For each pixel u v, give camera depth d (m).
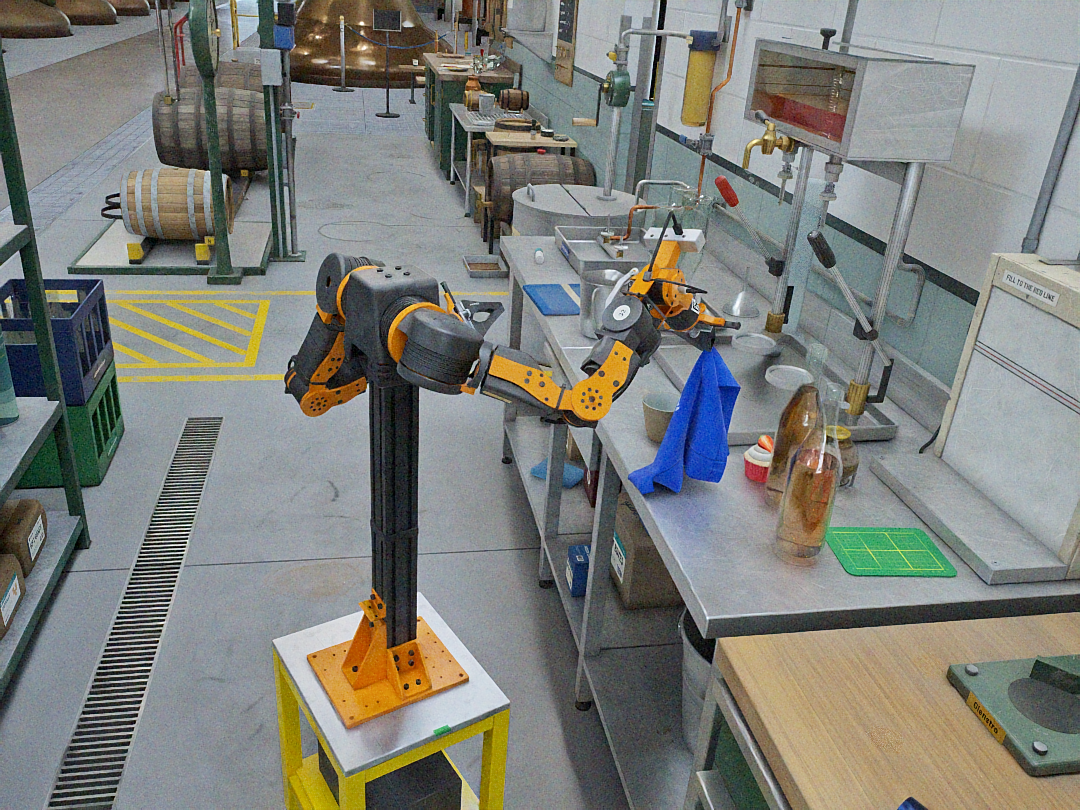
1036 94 1.589
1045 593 1.359
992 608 1.348
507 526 2.979
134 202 5.189
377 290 1.290
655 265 1.311
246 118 6.854
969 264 1.773
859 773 1.020
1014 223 1.649
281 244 5.375
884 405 1.952
